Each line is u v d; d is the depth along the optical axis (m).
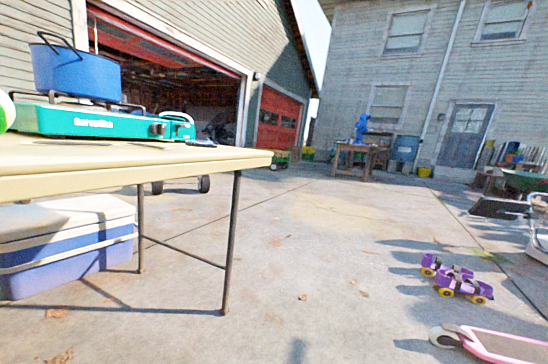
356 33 6.547
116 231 0.960
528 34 5.039
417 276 1.148
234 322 0.760
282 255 1.226
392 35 6.179
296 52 5.651
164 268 1.014
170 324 0.728
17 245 0.718
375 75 6.504
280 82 5.313
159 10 2.573
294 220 1.776
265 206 2.061
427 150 6.241
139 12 2.376
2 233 0.686
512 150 4.042
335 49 6.868
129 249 1.032
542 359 0.666
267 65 4.694
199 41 3.089
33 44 0.437
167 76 5.710
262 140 5.461
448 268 1.157
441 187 4.286
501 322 0.881
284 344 0.697
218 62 3.561
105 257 0.954
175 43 2.934
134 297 0.827
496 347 0.693
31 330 0.663
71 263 0.857
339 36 6.756
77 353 0.610
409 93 6.186
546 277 1.265
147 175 0.333
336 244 1.424
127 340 0.661
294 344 0.700
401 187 3.840
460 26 5.521
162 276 0.958
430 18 5.723
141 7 2.363
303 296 0.916
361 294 0.964
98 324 0.703
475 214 1.554
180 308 0.797
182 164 0.388
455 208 2.700
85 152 0.289
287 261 1.171
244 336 0.711
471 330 0.752
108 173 0.285
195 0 2.931
